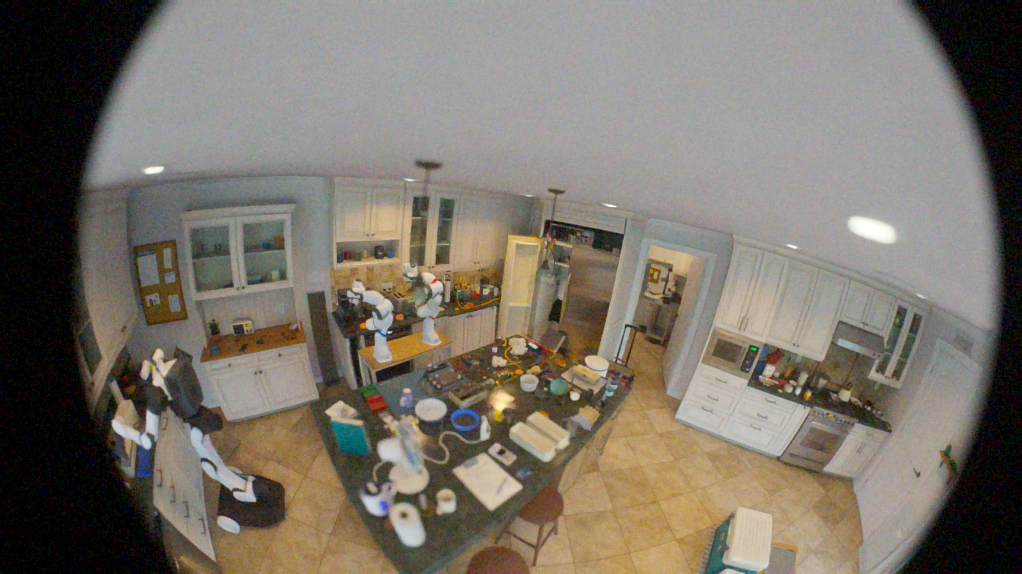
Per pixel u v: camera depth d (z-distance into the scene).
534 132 0.464
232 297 1.645
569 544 1.470
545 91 0.275
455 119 0.419
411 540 0.730
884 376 1.321
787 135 0.194
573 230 3.873
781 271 2.124
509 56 0.200
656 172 0.612
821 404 1.787
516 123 0.419
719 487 1.918
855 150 0.134
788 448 1.969
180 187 0.935
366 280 2.928
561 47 0.176
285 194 1.935
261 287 1.746
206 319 1.396
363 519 0.794
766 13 0.068
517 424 1.594
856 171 0.167
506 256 3.716
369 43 0.159
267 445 1.479
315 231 2.305
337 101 0.293
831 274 1.898
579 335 3.676
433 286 2.474
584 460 1.915
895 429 0.907
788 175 0.304
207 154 0.412
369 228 2.552
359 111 0.353
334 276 2.592
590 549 1.425
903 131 0.056
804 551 0.803
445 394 1.848
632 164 0.588
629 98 0.252
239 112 0.224
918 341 0.961
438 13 0.132
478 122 0.431
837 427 1.567
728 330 2.536
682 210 1.437
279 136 0.436
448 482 1.149
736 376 2.484
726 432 2.540
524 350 2.562
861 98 0.072
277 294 2.082
